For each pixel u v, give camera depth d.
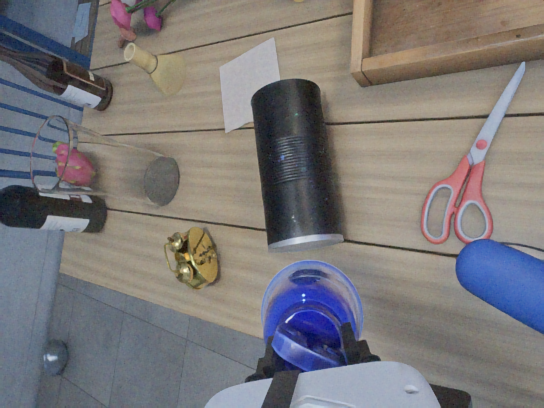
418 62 0.441
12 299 2.053
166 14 0.779
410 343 0.453
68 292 2.163
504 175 0.420
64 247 0.888
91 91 0.806
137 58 0.661
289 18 0.606
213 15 0.702
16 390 2.117
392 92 0.499
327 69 0.557
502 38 0.392
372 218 0.495
